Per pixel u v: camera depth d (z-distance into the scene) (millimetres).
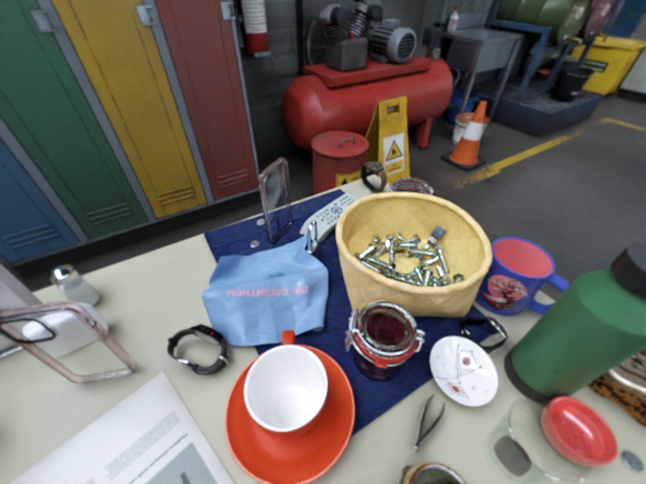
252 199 1948
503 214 1906
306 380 383
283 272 544
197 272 565
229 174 1733
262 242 621
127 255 1618
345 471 345
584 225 1831
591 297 299
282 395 385
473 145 2268
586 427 368
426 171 2296
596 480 341
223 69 1403
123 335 469
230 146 1640
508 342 464
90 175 1368
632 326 277
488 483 338
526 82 2698
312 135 1916
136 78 1251
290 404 378
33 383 415
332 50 1874
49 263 1515
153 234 1723
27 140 1184
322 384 348
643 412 373
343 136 1757
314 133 1904
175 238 1720
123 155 1391
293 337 374
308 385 383
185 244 621
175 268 572
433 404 398
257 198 1965
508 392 410
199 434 370
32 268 1486
